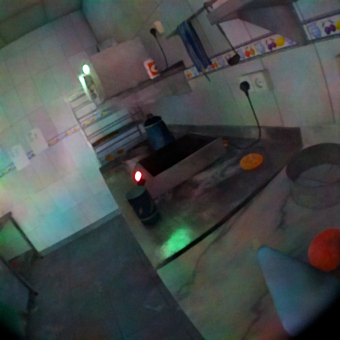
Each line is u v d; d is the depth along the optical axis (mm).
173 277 455
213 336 257
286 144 759
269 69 718
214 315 304
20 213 2364
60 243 2566
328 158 504
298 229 391
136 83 1343
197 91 1259
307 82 589
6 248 2276
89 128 2640
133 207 717
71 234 2618
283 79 682
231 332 249
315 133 619
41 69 2370
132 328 1057
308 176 527
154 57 1499
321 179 467
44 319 1278
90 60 1237
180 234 608
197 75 1172
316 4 399
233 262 416
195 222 629
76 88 2548
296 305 184
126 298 1369
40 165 2448
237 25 732
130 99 1192
